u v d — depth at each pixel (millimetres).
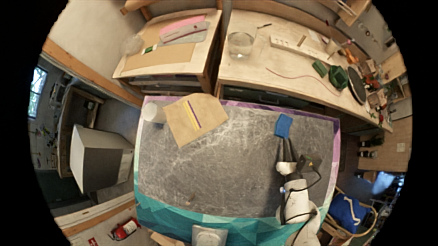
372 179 501
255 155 455
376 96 276
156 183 447
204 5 565
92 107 1312
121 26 425
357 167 1010
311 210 212
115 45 459
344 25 285
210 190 435
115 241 325
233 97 743
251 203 413
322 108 758
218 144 472
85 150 513
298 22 513
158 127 499
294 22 525
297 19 492
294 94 436
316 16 394
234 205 415
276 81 428
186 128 487
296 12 438
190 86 808
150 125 503
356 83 369
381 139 503
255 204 410
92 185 568
